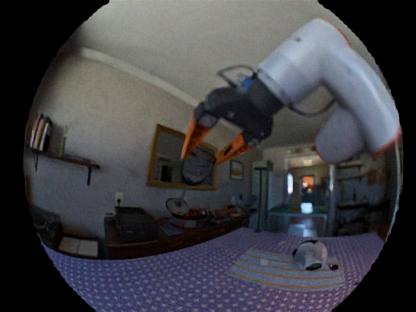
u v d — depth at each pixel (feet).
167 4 1.215
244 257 1.816
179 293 0.881
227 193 6.755
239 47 2.642
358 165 5.173
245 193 8.330
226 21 1.850
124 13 1.023
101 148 2.629
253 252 1.984
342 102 0.264
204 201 5.414
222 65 3.388
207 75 3.867
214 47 2.716
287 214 5.756
